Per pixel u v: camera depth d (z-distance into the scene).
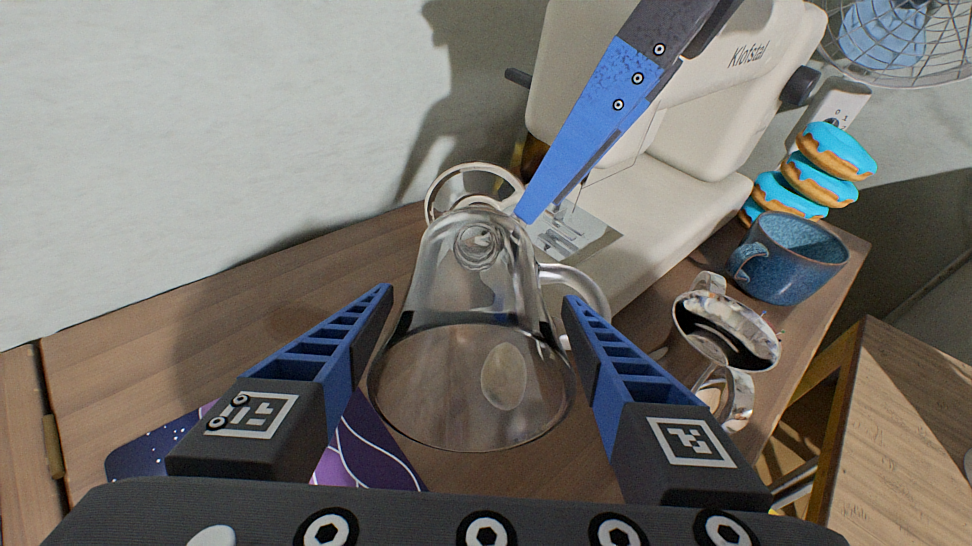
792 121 1.195
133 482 0.059
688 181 0.512
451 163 0.568
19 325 0.329
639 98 0.126
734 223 0.597
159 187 0.341
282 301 0.387
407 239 0.477
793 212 0.527
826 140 0.487
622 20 0.239
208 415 0.077
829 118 0.899
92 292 0.352
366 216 0.518
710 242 0.552
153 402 0.301
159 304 0.366
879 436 0.466
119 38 0.273
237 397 0.081
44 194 0.293
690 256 0.522
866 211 1.148
